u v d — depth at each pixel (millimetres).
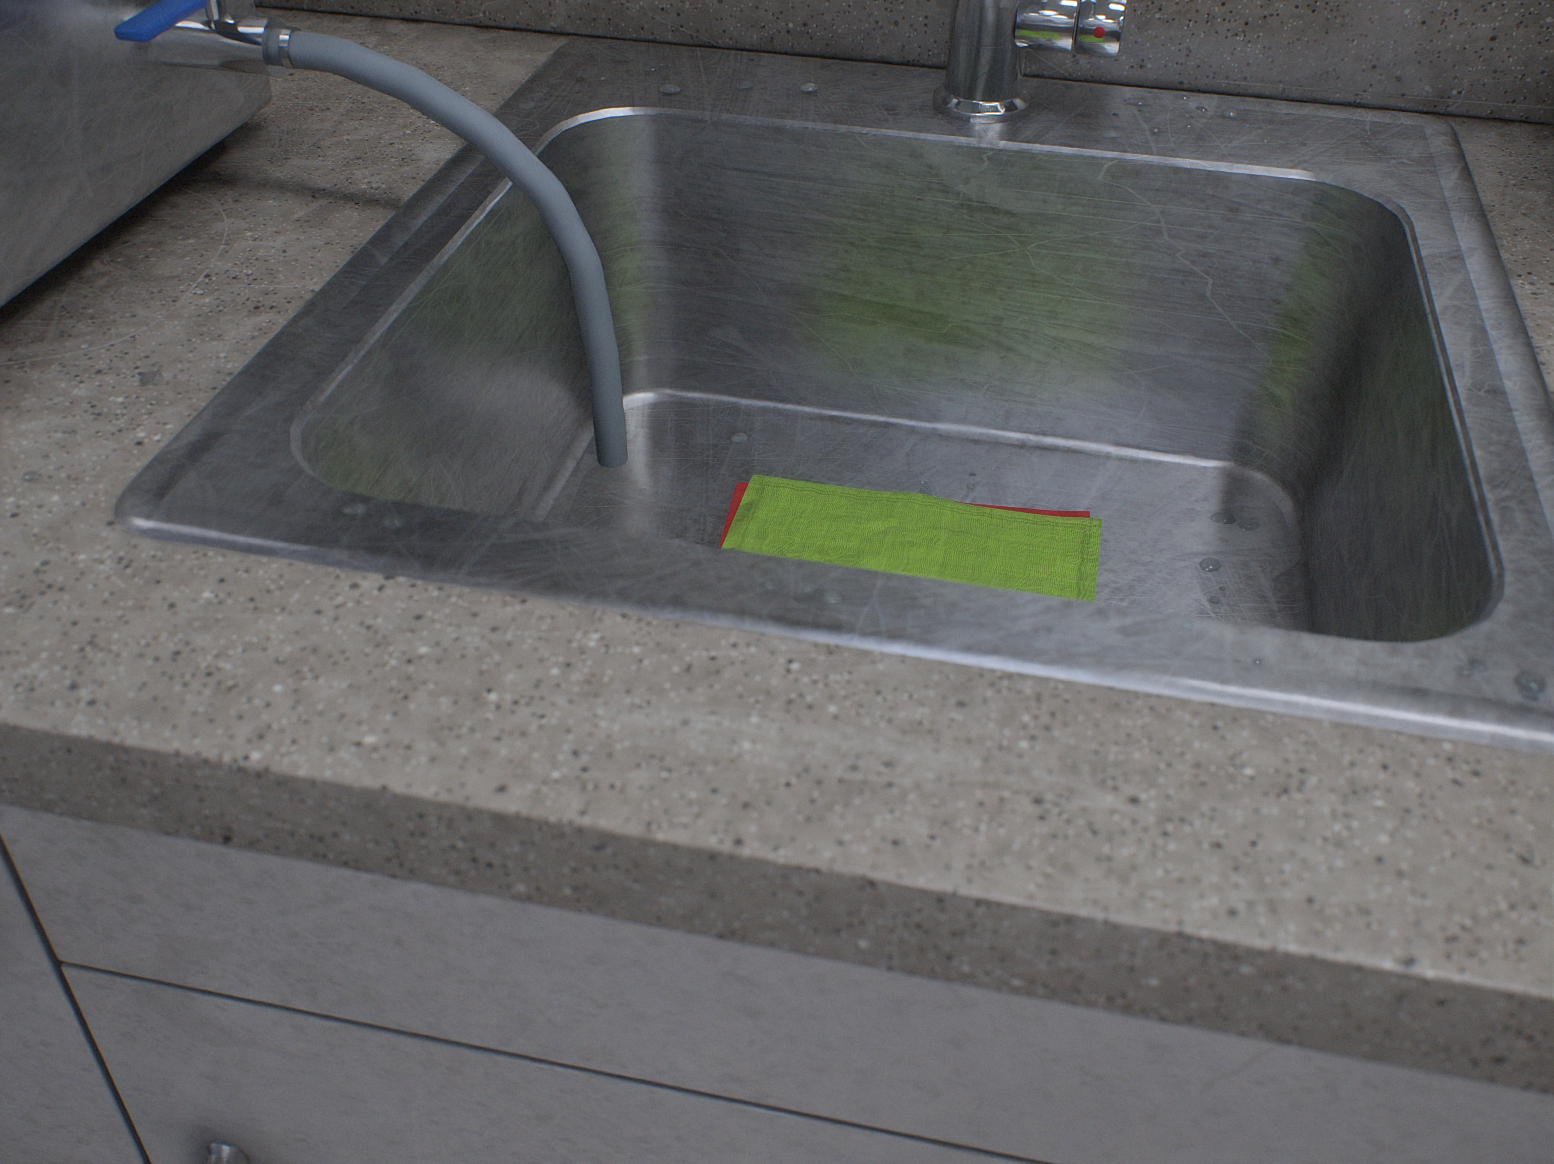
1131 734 439
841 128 796
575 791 417
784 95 827
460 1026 558
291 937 545
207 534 502
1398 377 671
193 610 476
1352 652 466
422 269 658
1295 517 813
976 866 398
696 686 452
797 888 405
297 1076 607
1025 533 797
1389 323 706
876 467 848
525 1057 565
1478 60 804
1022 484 837
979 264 819
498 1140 603
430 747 430
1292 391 811
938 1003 488
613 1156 592
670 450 858
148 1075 633
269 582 488
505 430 757
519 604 481
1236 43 825
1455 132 799
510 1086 576
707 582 488
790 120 800
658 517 807
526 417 783
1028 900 390
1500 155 783
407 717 440
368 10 922
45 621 471
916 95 831
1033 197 792
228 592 484
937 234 815
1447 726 440
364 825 429
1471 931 384
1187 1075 483
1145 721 443
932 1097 521
